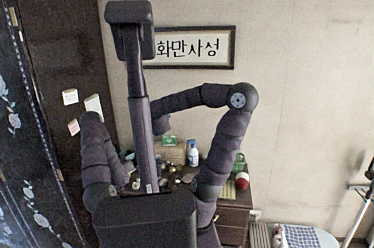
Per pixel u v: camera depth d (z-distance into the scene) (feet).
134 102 1.465
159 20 3.973
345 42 3.506
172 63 4.226
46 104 2.974
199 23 3.868
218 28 3.776
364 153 4.242
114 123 5.027
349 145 4.240
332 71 3.746
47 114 3.002
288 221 5.362
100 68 4.312
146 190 1.782
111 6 1.208
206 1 3.689
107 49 4.398
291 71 3.898
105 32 4.255
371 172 4.053
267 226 5.267
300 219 5.266
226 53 3.956
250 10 3.616
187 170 4.598
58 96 3.204
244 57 3.966
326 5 3.341
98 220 1.271
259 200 5.247
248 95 1.731
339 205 4.880
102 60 4.362
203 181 2.146
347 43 3.506
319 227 5.265
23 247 4.831
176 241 1.383
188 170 4.598
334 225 5.153
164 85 4.493
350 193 4.691
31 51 2.648
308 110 4.127
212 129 4.696
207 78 4.264
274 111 4.272
